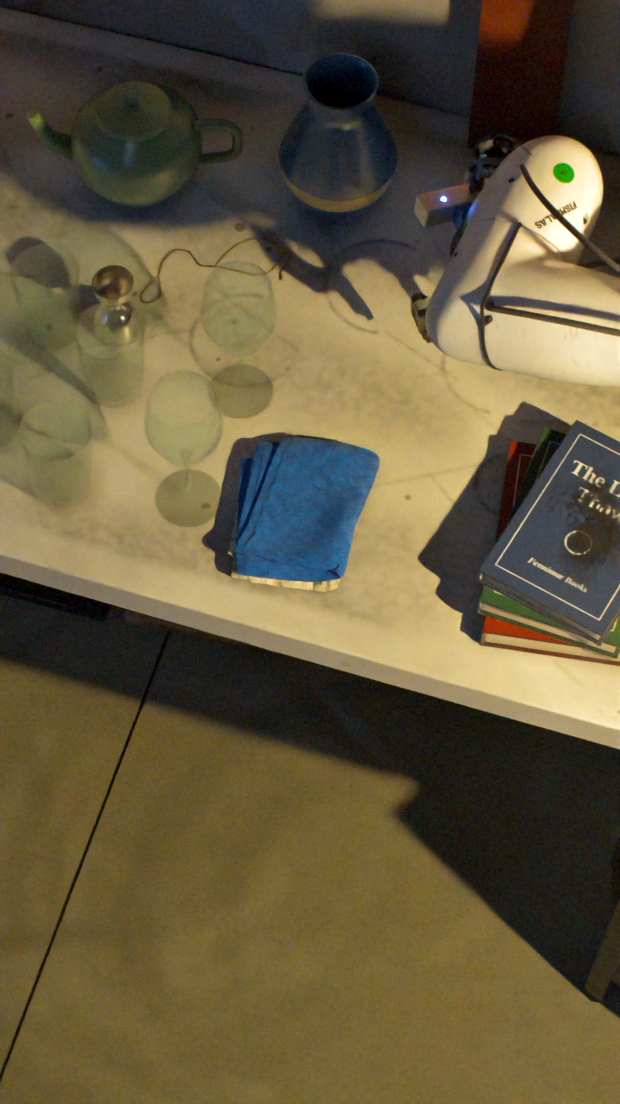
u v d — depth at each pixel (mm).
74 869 2945
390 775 3012
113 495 2357
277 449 2349
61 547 2327
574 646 2246
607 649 2236
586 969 2885
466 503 2356
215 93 2615
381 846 2964
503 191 2030
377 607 2298
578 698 2251
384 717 3052
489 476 2372
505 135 2396
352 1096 2803
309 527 2303
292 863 2952
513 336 1969
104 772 3011
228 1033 2842
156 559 2322
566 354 1951
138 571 2315
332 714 3054
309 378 2427
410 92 2604
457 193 2241
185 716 3051
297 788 3002
